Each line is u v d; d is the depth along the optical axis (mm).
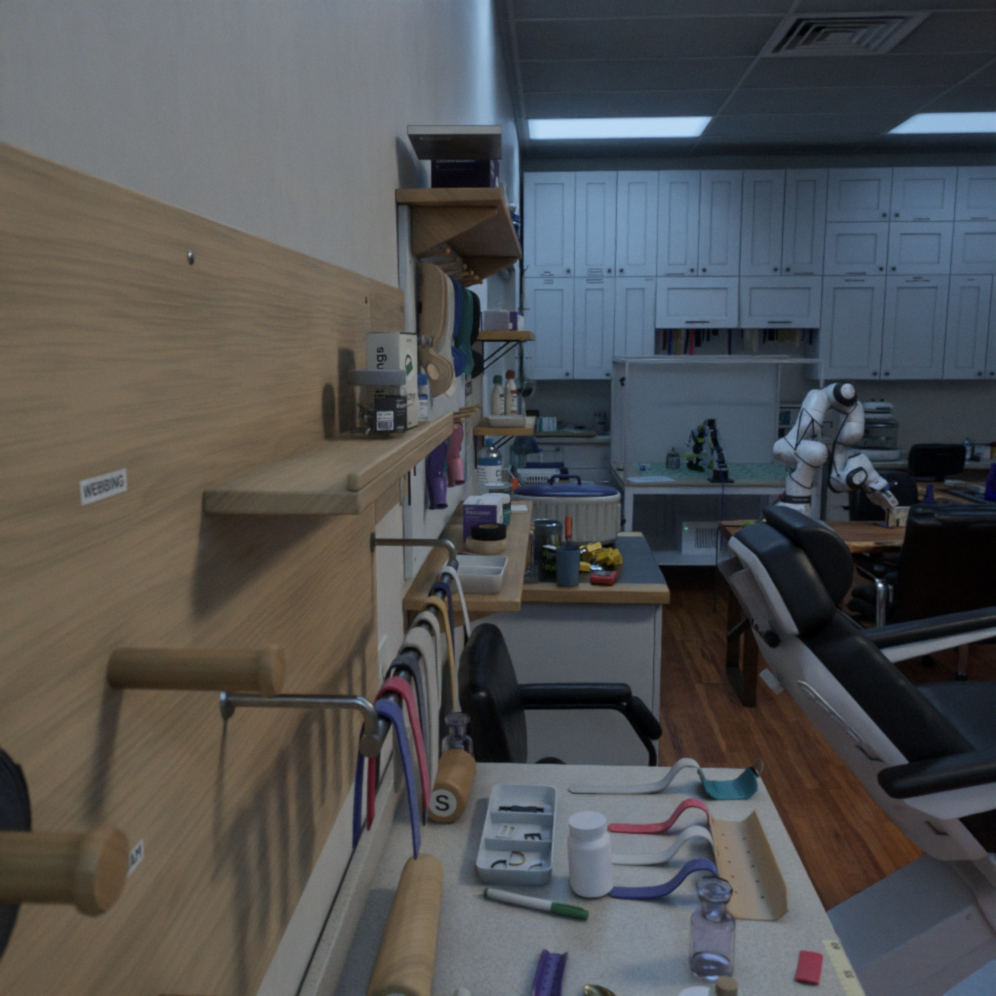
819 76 5087
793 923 1140
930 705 1729
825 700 1747
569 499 3146
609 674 2723
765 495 6965
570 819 1205
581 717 2749
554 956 1077
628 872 1251
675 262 6972
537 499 3159
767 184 6848
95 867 296
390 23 1438
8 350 398
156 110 594
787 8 4059
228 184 727
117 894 310
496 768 1559
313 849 920
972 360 6961
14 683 404
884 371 7002
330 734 988
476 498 2109
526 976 1045
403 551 1602
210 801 639
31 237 415
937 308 6909
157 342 548
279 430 795
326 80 1037
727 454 6748
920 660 4796
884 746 1726
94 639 475
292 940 924
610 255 6984
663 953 1084
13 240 401
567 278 7028
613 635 2704
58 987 442
